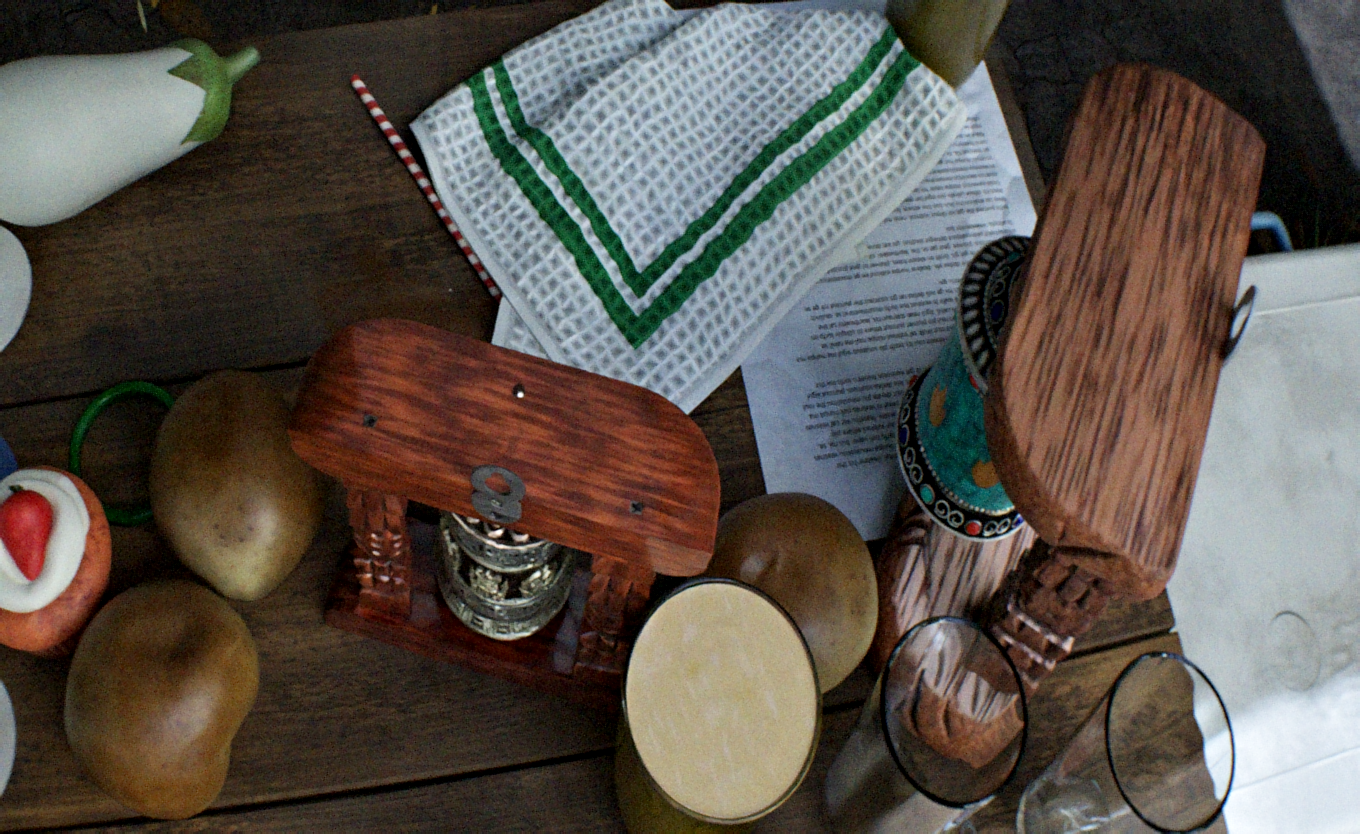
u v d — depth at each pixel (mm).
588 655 603
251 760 633
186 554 620
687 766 514
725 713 523
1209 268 513
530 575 581
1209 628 876
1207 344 498
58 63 712
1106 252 515
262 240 751
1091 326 500
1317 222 1735
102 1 2017
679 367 704
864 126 765
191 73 737
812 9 787
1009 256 574
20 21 2002
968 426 589
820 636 591
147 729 568
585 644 596
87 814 620
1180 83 553
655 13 792
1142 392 488
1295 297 992
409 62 804
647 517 507
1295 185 1918
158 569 671
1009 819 621
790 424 707
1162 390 489
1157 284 509
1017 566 587
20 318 719
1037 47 2010
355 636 659
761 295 727
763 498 621
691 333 711
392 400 526
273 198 763
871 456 699
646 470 515
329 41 810
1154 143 538
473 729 641
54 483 624
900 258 750
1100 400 487
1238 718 848
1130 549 462
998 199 769
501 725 642
